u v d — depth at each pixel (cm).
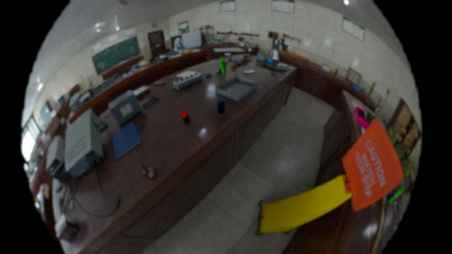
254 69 152.1
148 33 508.2
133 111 81.8
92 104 138.9
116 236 35.9
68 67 195.0
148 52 591.8
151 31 514.6
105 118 86.5
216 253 80.1
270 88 110.3
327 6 111.6
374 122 18.4
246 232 95.5
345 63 195.8
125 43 436.0
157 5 241.5
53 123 145.2
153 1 191.0
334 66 231.7
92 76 370.5
